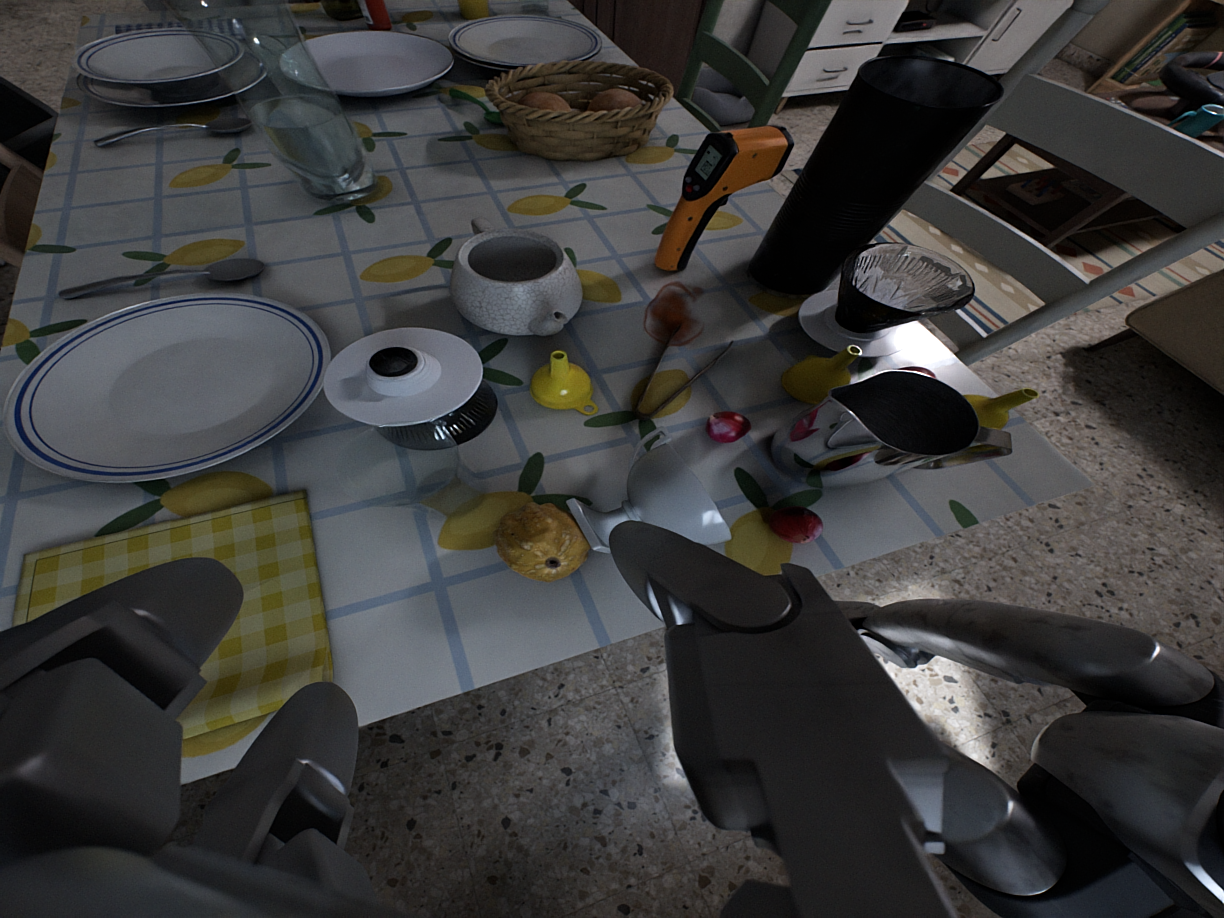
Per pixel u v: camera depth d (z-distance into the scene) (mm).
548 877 748
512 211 501
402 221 485
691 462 349
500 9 794
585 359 397
